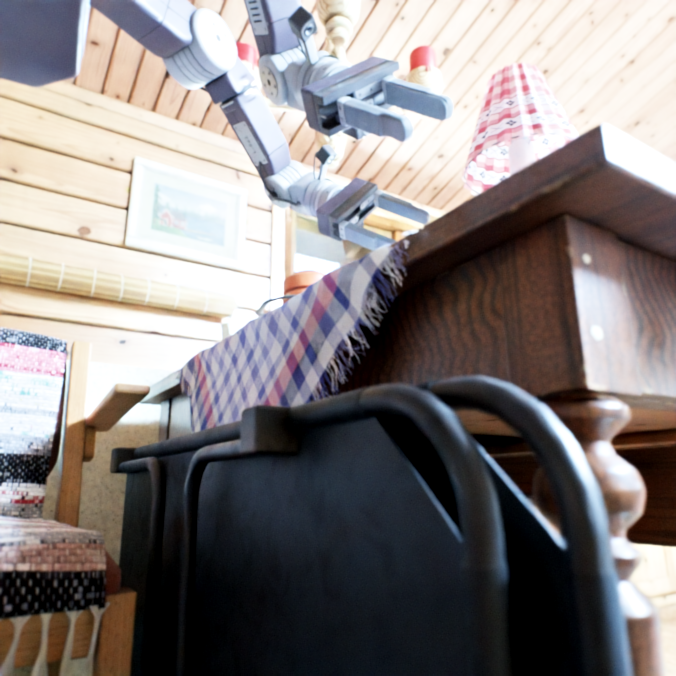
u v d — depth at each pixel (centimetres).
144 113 198.6
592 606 26.1
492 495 30.1
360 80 61.9
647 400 45.3
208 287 198.5
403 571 34.9
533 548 30.3
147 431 135.8
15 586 52.2
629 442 97.8
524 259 42.9
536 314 41.3
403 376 54.1
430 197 264.7
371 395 38.7
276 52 70.5
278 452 47.4
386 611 35.8
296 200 97.1
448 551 31.9
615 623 25.9
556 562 29.1
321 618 41.9
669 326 45.8
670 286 47.5
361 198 91.3
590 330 38.6
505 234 43.7
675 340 45.8
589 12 195.3
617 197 38.3
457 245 45.6
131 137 196.8
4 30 53.8
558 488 28.5
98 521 122.3
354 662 37.9
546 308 40.6
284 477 49.8
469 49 199.9
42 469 94.1
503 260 44.7
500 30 195.5
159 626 73.8
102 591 56.3
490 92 84.8
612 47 209.3
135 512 91.9
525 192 39.1
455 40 195.9
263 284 211.3
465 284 48.6
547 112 78.2
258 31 70.4
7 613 50.8
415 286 54.4
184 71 84.2
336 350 56.7
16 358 100.0
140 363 179.4
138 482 92.9
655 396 43.2
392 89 62.2
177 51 81.7
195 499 62.2
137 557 87.3
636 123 245.4
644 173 36.3
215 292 192.0
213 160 211.9
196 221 200.9
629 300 43.2
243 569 54.4
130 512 94.7
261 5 67.0
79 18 52.6
